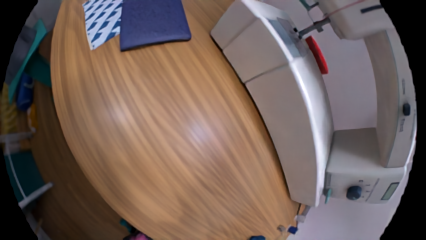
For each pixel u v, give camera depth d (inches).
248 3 3.10
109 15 3.42
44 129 12.50
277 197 7.57
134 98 4.31
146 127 4.46
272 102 5.47
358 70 5.98
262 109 6.28
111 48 3.79
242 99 6.50
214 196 5.37
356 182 2.73
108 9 3.31
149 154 4.40
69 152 18.15
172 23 4.61
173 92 5.02
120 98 4.05
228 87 6.19
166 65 4.95
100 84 3.63
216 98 5.84
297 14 9.08
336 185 4.40
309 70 4.56
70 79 2.79
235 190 5.90
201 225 4.89
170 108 4.92
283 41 3.59
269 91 5.26
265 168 6.94
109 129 3.77
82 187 18.48
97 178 3.22
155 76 4.73
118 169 3.75
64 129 2.62
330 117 6.40
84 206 16.89
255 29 3.76
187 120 5.18
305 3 2.50
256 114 6.85
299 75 3.69
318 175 4.71
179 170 4.84
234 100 6.27
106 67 3.74
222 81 6.07
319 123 4.44
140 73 4.45
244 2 3.13
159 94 4.77
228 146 5.90
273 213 7.42
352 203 5.56
